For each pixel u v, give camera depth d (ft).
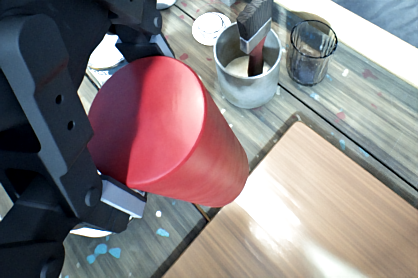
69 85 0.279
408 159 1.405
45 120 0.252
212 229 1.247
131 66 0.482
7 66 0.233
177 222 1.308
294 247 1.195
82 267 1.233
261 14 1.193
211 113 0.453
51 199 0.305
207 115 0.427
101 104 0.454
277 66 1.404
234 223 1.255
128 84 0.465
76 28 0.317
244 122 1.558
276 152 1.416
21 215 0.295
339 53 1.774
